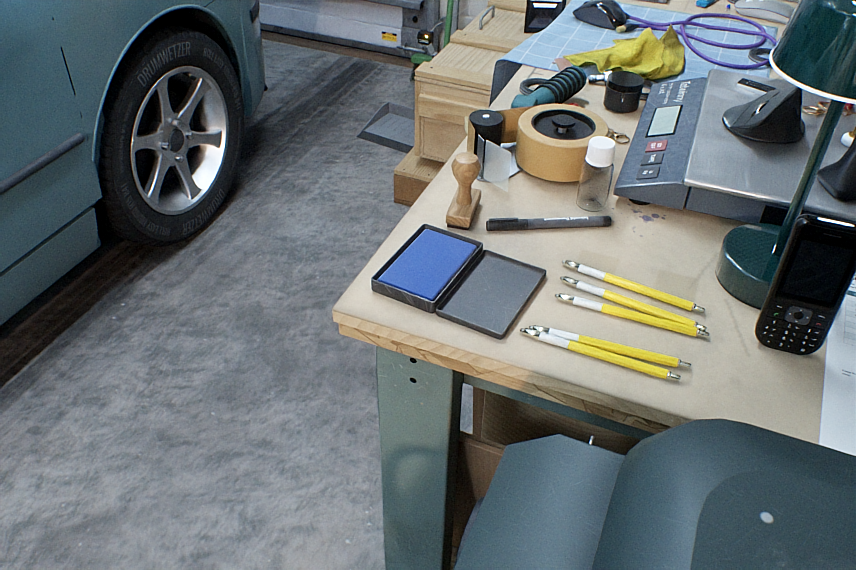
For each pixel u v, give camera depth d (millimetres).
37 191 1619
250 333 1929
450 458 865
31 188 1600
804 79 596
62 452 1636
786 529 395
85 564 1439
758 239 769
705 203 830
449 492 913
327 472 1609
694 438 448
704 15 1325
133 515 1521
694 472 425
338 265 2146
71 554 1454
